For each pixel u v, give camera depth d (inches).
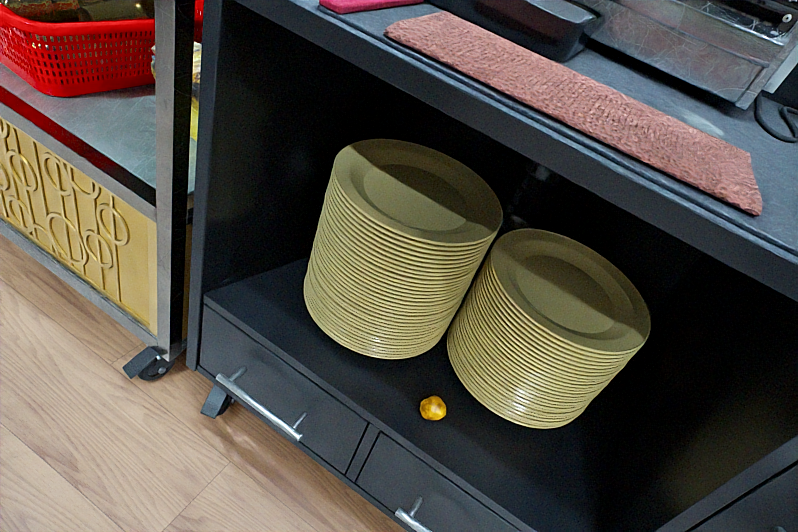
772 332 22.96
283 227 36.18
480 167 45.36
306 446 33.83
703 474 21.53
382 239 25.83
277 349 30.37
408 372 31.86
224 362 33.98
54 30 29.75
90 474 33.01
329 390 29.69
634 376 37.90
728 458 20.51
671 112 23.37
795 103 32.90
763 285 26.53
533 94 18.02
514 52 21.14
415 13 22.81
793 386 19.31
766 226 16.19
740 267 15.94
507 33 23.75
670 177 16.92
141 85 37.66
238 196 29.30
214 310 31.92
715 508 20.52
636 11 25.59
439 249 25.67
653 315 42.57
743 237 15.53
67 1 41.05
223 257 31.37
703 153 18.82
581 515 28.04
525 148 17.53
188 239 30.88
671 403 28.76
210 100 23.56
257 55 24.38
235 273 33.67
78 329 40.33
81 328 40.47
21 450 32.90
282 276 34.75
